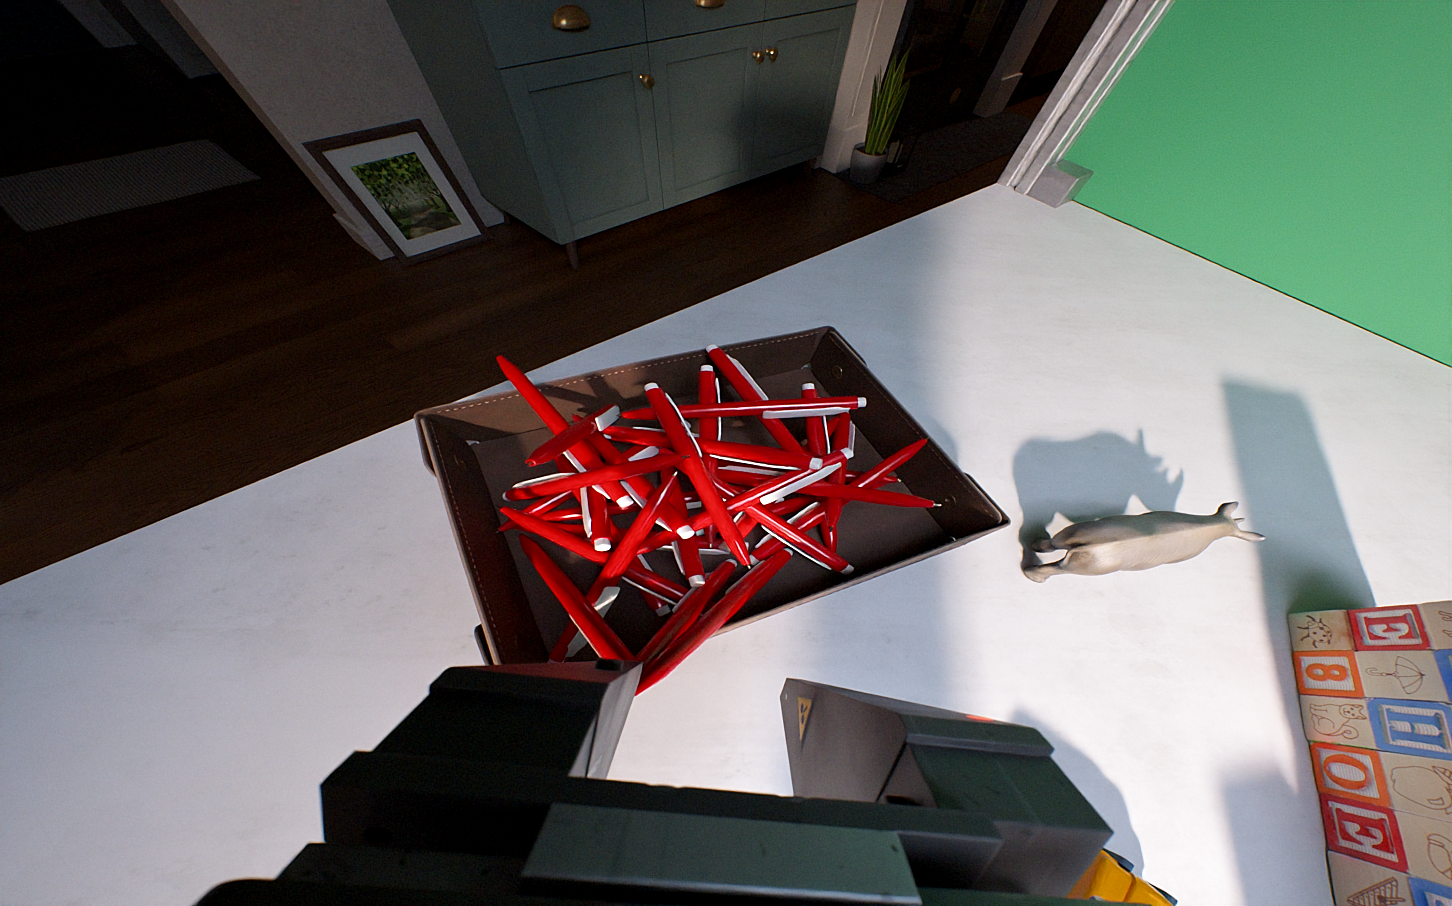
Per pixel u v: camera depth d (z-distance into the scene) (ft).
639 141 4.675
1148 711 0.840
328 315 4.740
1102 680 0.862
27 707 0.713
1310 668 0.877
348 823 0.176
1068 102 1.513
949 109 7.941
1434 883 0.640
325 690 0.755
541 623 0.826
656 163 4.960
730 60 4.614
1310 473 1.161
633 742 0.752
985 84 8.032
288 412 4.117
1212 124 1.404
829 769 0.343
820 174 6.953
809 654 0.844
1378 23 1.118
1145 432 1.188
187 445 3.877
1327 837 0.759
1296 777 0.804
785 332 1.271
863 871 0.168
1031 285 1.470
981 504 0.867
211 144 6.075
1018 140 8.040
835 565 0.865
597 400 1.017
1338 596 0.991
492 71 3.571
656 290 5.333
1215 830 0.754
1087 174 1.644
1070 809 0.223
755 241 5.965
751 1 4.278
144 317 4.537
